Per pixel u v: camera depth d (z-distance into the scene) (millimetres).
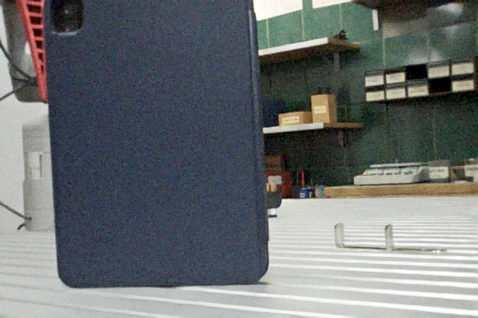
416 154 2841
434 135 2790
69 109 581
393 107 2898
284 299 485
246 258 551
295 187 2991
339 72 3053
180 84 561
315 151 3144
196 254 560
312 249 758
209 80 556
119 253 573
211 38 555
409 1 2831
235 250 553
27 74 1188
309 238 871
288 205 1607
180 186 562
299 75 3185
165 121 564
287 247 789
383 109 2926
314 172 3152
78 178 580
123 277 573
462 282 511
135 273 570
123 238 572
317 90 3127
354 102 3011
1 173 2238
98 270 577
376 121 2949
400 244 766
